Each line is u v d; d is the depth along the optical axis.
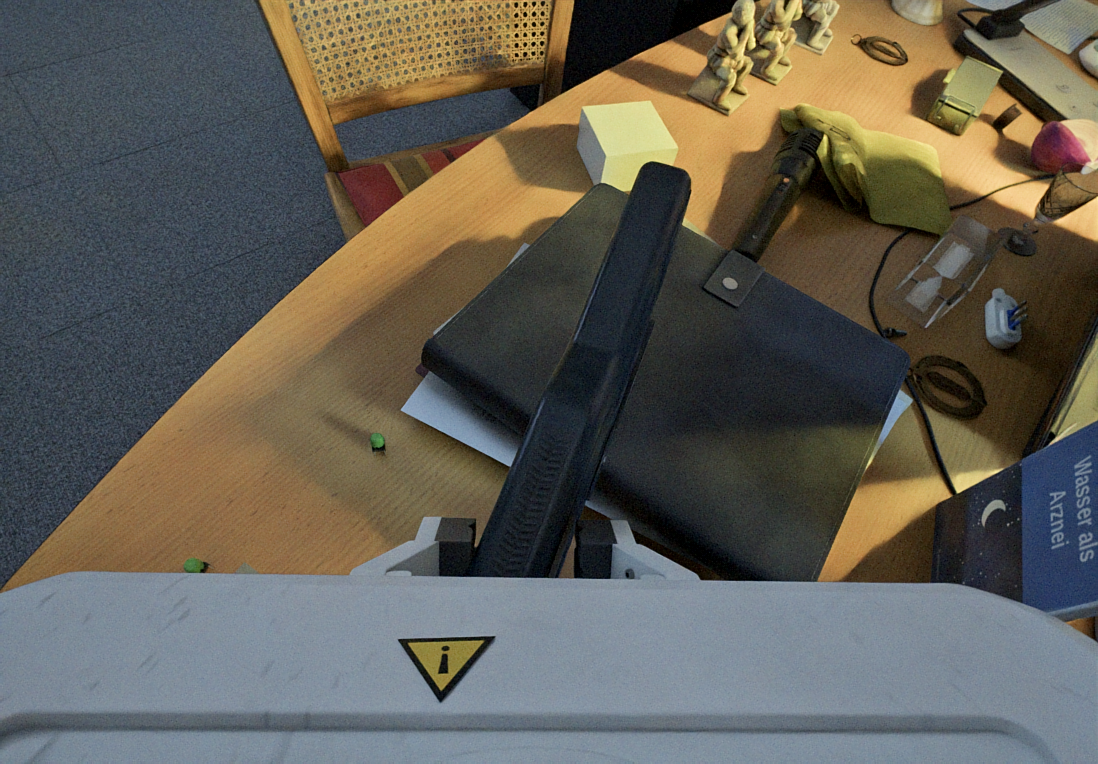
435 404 0.466
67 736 0.080
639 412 0.430
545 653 0.096
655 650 0.098
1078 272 0.665
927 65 0.861
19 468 1.164
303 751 0.079
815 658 0.097
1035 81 0.827
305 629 0.100
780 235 0.645
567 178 0.655
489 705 0.085
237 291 1.431
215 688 0.086
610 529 0.161
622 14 1.393
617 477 0.404
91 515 0.421
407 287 0.555
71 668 0.089
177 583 0.111
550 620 0.104
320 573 0.418
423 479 0.461
